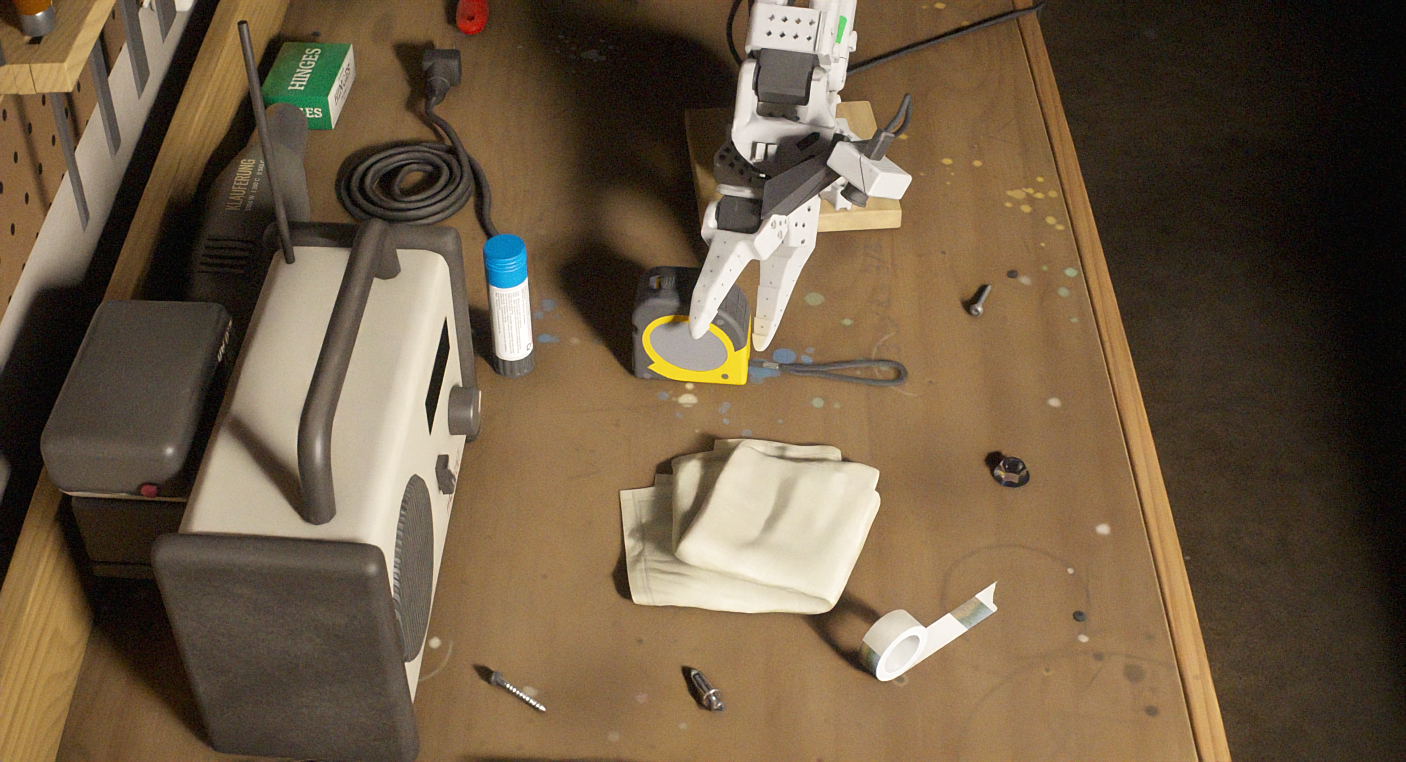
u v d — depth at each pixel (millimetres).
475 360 1142
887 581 1009
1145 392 2488
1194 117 3000
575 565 1015
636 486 1062
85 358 906
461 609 989
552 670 959
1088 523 1043
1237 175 2878
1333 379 2513
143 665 953
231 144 1286
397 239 983
